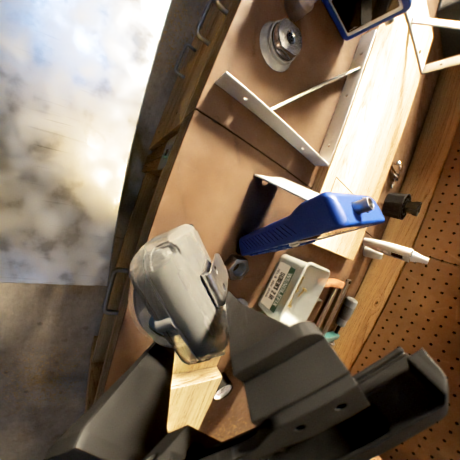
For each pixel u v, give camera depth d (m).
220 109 0.192
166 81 0.886
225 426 0.395
